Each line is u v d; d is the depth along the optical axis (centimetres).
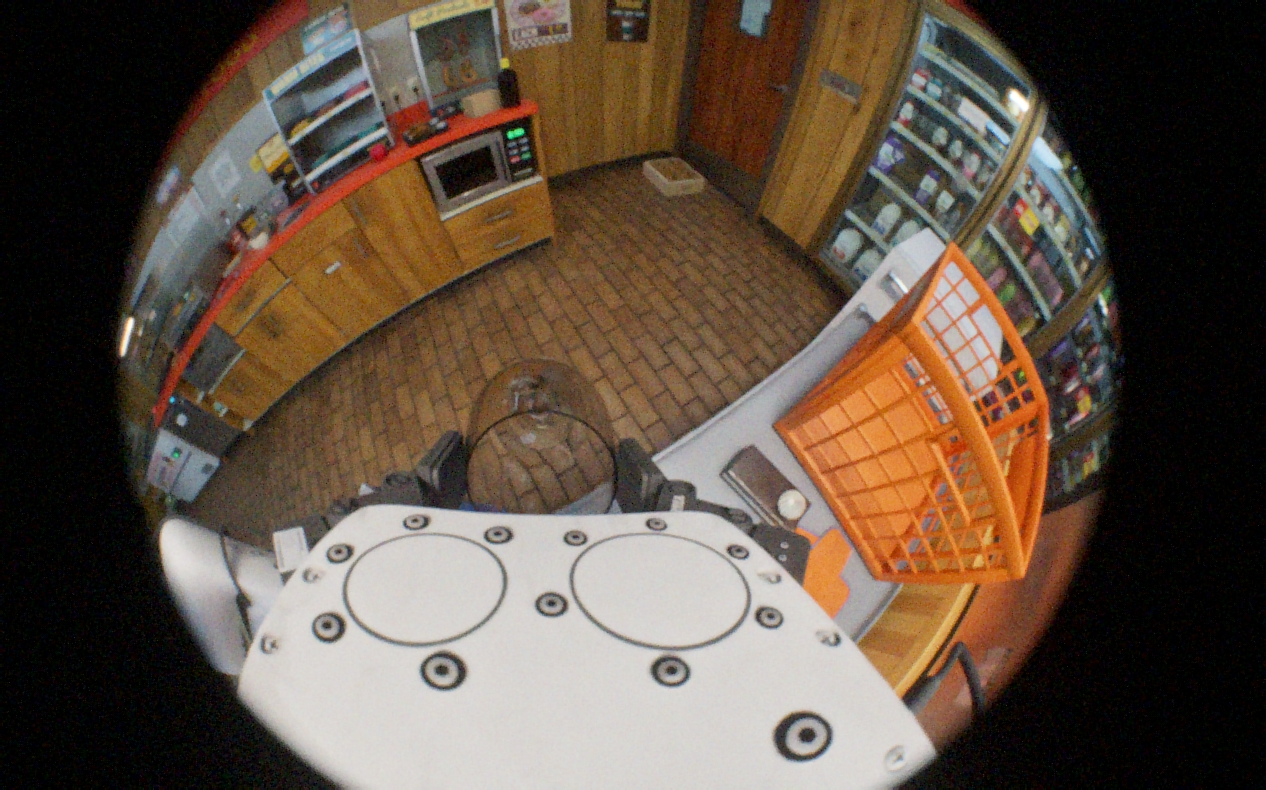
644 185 214.8
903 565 28.8
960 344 55.7
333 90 61.6
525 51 111.9
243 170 49.8
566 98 154.2
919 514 31.0
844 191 122.2
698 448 40.0
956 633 10.1
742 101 146.0
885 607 24.5
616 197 205.4
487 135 101.3
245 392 90.1
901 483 21.9
